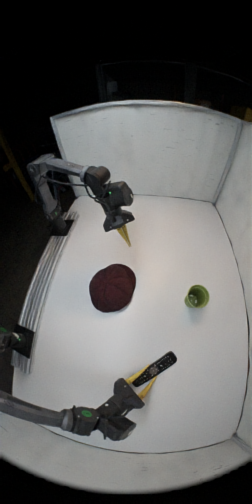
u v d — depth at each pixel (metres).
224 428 0.165
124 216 0.459
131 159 0.701
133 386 0.352
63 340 0.452
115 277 0.481
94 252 0.674
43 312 0.515
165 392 0.328
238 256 0.580
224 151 0.526
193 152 0.591
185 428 0.216
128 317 0.501
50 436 0.164
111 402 0.219
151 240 0.694
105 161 0.719
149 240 0.695
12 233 2.133
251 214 0.470
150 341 0.446
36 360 0.394
